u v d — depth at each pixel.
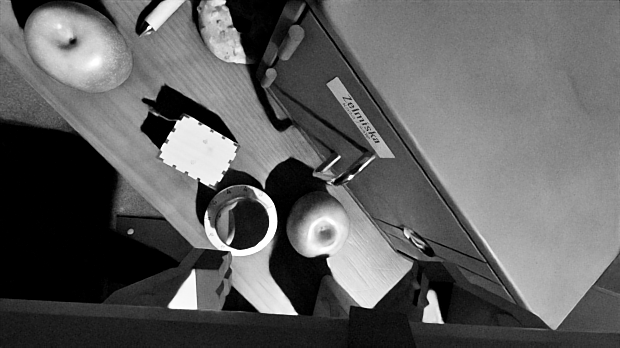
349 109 0.226
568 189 0.224
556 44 0.212
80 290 1.081
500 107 0.202
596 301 1.319
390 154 0.224
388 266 0.429
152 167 0.338
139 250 1.114
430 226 0.262
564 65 0.215
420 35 0.182
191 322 0.069
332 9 0.166
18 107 0.997
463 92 0.193
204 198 0.355
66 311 0.071
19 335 0.063
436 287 0.107
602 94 0.227
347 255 0.411
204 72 0.346
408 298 1.463
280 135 0.375
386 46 0.177
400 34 0.179
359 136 0.247
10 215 1.011
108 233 1.094
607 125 0.231
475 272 0.255
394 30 0.177
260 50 0.336
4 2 0.293
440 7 0.185
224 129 0.356
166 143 0.304
